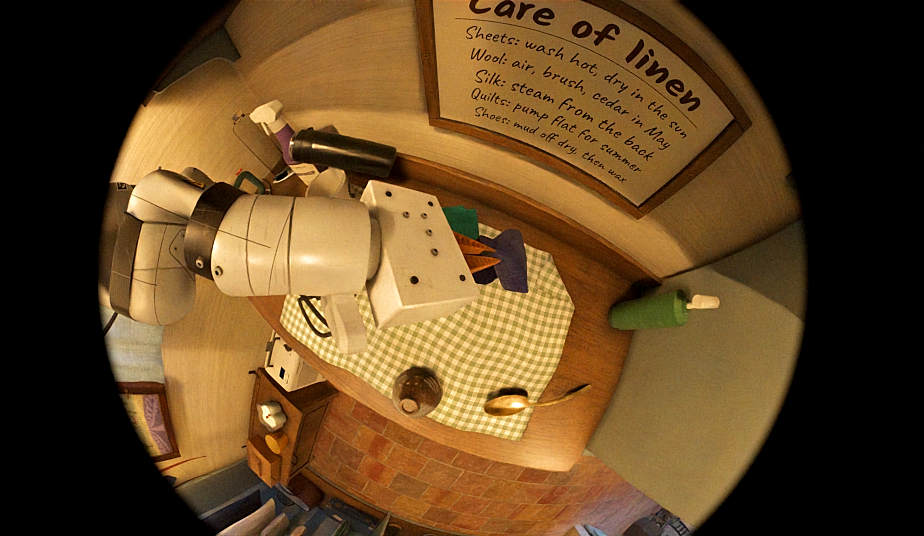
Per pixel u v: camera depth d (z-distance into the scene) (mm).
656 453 116
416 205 187
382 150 326
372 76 218
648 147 139
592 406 309
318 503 615
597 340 348
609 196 244
